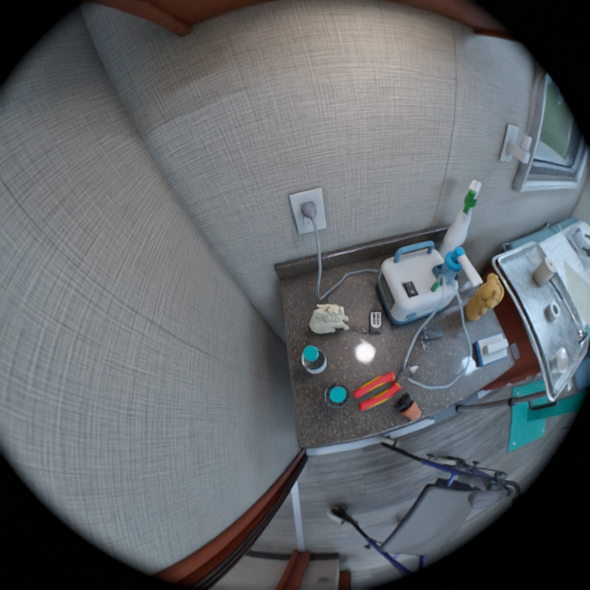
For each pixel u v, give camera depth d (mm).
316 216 446
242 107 260
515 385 574
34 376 65
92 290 160
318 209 432
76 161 138
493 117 203
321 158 345
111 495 63
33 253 91
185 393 263
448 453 569
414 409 278
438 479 347
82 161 148
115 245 206
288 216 450
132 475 104
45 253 105
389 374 353
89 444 84
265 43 175
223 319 476
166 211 333
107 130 182
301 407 376
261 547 415
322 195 412
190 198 385
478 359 293
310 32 160
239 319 577
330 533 446
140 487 101
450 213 457
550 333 177
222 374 394
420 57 162
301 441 327
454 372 309
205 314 400
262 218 448
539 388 410
